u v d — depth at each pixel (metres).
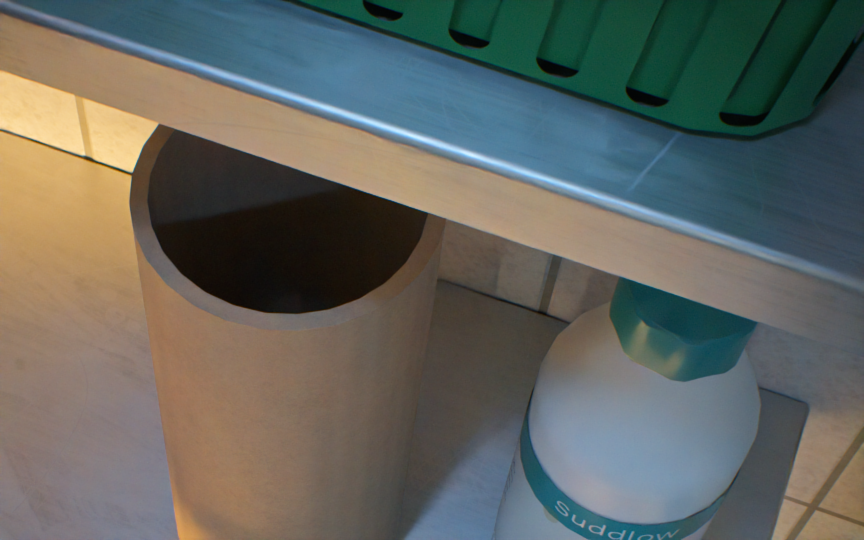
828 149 0.259
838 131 0.261
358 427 0.471
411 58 0.267
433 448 0.621
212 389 0.451
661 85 0.254
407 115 0.262
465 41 0.269
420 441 0.623
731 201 0.254
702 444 0.459
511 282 0.642
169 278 0.419
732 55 0.238
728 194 0.255
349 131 0.264
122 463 0.617
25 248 0.662
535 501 0.513
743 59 0.239
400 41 0.269
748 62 0.264
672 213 0.253
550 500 0.502
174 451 0.519
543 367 0.487
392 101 0.263
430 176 0.266
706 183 0.256
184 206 0.474
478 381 0.635
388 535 0.578
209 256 0.509
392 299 0.417
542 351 0.642
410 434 0.523
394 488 0.542
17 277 0.655
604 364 0.455
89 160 0.687
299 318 0.414
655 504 0.475
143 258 0.425
